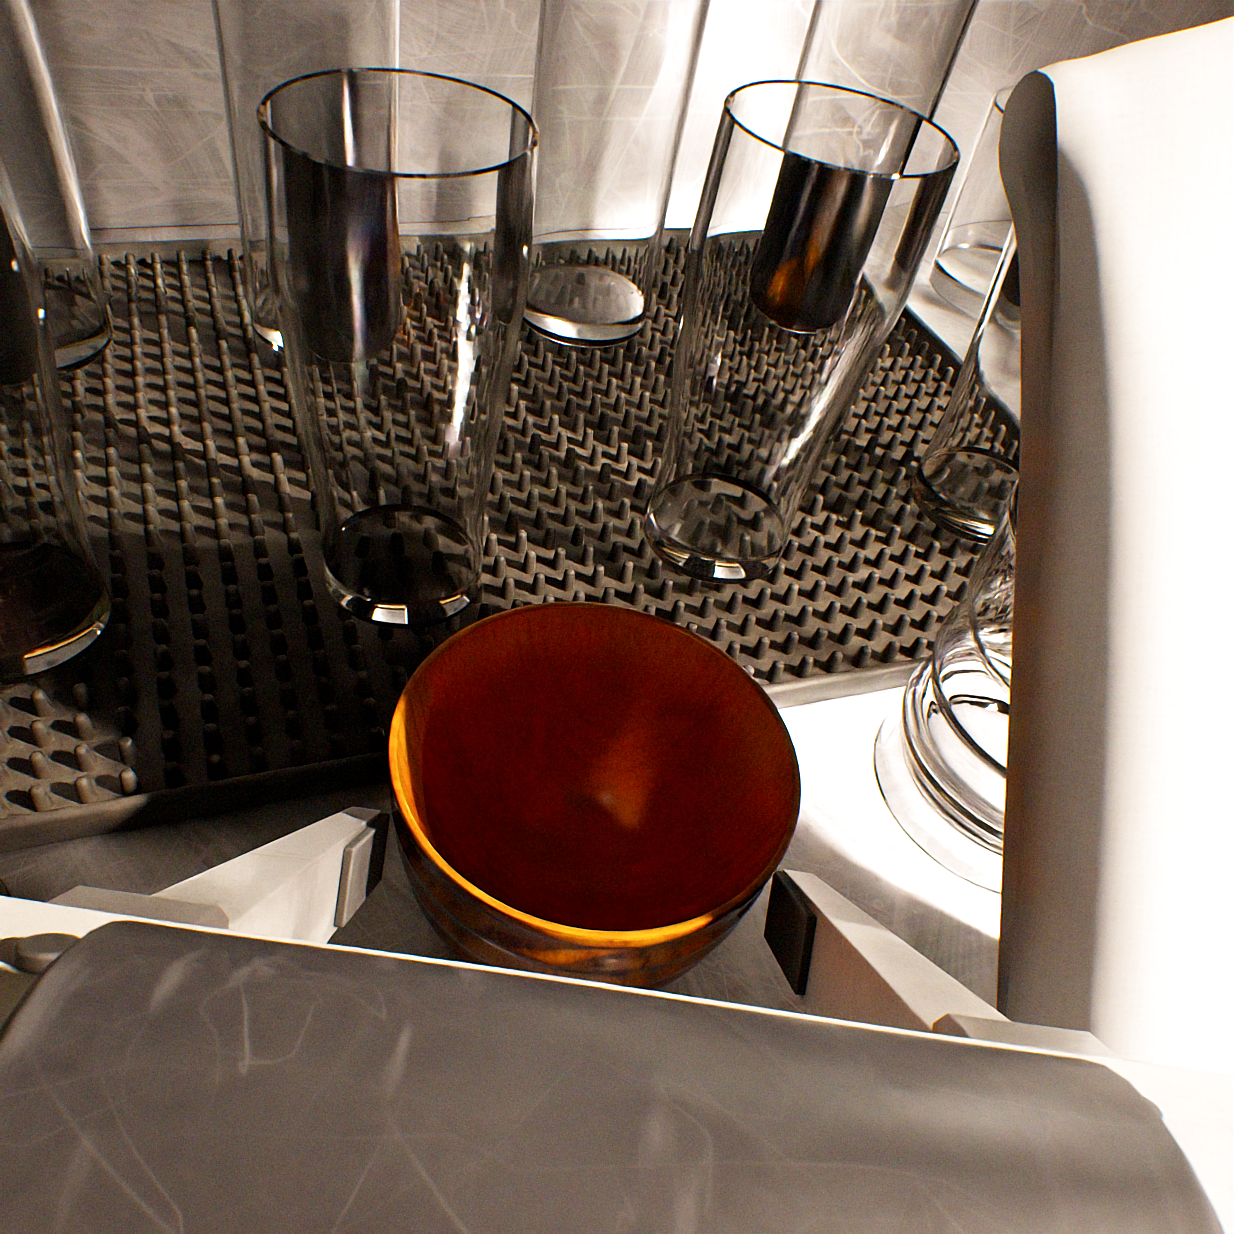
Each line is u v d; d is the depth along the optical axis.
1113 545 0.137
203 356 0.388
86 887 0.119
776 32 0.476
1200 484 0.134
